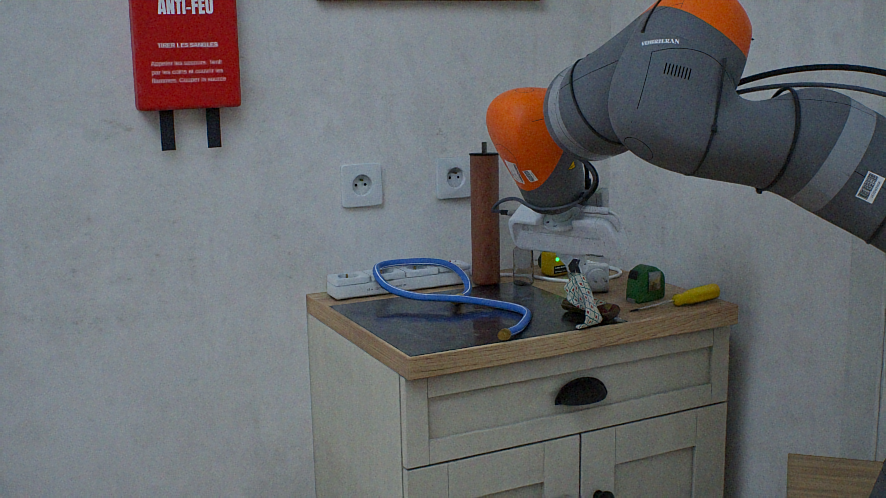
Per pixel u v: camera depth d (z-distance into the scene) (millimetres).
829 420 1697
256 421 1934
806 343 1728
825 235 1666
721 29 1120
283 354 1937
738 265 1864
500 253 2113
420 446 1569
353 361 1731
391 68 1941
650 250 2099
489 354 1574
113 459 1824
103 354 1787
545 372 1651
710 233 1925
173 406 1858
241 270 1874
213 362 1878
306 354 1958
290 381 1952
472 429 1616
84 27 1686
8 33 1636
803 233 1710
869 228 1125
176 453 1874
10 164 1669
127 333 1800
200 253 1835
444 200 2036
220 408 1898
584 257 1652
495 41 2030
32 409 1747
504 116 1485
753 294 1835
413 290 1946
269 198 1876
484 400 1617
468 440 1606
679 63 1105
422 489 1583
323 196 1922
